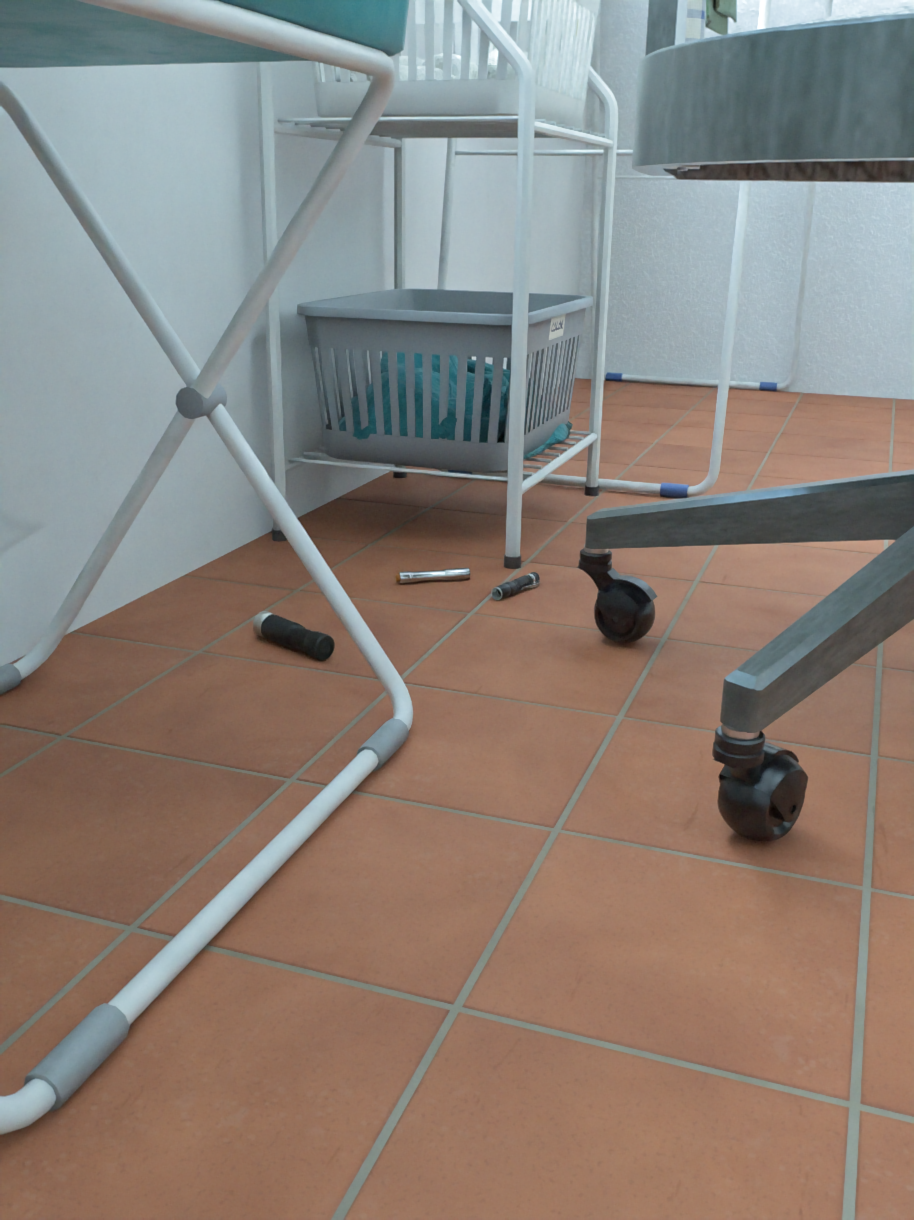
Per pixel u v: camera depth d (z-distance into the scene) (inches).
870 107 28.24
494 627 47.50
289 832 30.36
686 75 32.69
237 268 54.56
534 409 58.58
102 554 39.33
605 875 30.01
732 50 30.87
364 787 34.33
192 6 21.98
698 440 86.46
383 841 31.44
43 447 43.36
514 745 37.15
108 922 27.80
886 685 42.32
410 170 72.04
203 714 39.03
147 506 50.11
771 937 27.58
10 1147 21.13
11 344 41.11
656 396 106.27
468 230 82.99
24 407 42.13
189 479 52.94
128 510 38.42
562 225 105.74
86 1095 22.38
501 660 44.08
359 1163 20.90
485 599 50.99
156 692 40.71
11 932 27.30
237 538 57.67
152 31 27.62
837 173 45.70
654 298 111.89
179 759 35.96
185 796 33.65
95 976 25.79
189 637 45.90
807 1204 20.18
